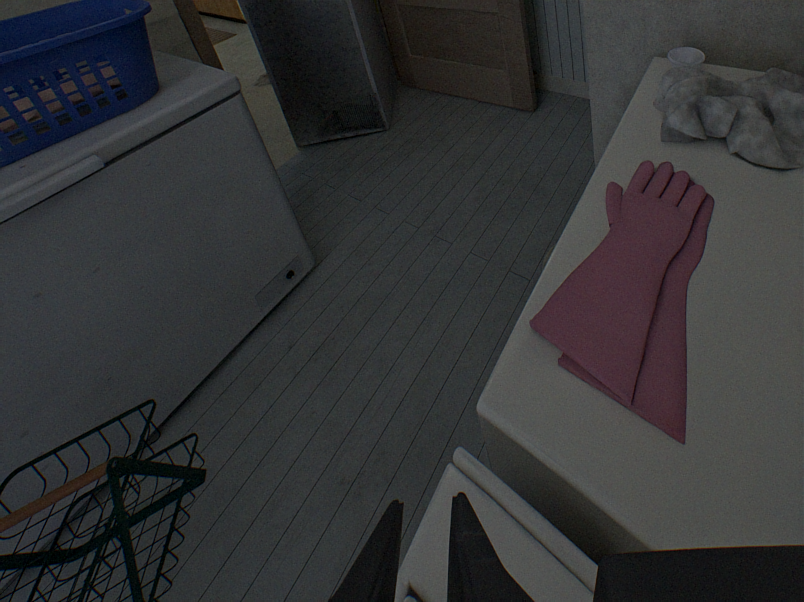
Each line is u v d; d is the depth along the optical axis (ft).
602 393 1.330
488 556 0.244
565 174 6.103
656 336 1.430
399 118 7.849
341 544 3.246
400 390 3.979
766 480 1.148
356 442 3.707
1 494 3.225
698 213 1.826
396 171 6.591
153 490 3.693
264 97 9.156
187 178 3.883
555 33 7.492
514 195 5.872
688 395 1.304
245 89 9.587
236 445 3.833
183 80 4.155
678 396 1.295
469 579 0.229
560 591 1.039
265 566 3.230
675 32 3.048
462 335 4.321
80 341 3.428
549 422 1.286
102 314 3.510
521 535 1.113
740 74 2.733
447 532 1.134
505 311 4.477
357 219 5.832
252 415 3.997
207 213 4.052
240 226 4.322
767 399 1.280
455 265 5.025
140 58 3.752
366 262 5.212
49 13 4.045
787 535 1.074
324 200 6.227
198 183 3.962
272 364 4.339
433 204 5.906
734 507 1.114
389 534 0.273
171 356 3.946
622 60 3.357
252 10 6.435
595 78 3.560
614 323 1.451
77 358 3.429
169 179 3.768
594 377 1.356
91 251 3.403
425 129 7.457
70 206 3.275
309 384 4.133
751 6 2.724
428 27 7.875
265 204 4.521
